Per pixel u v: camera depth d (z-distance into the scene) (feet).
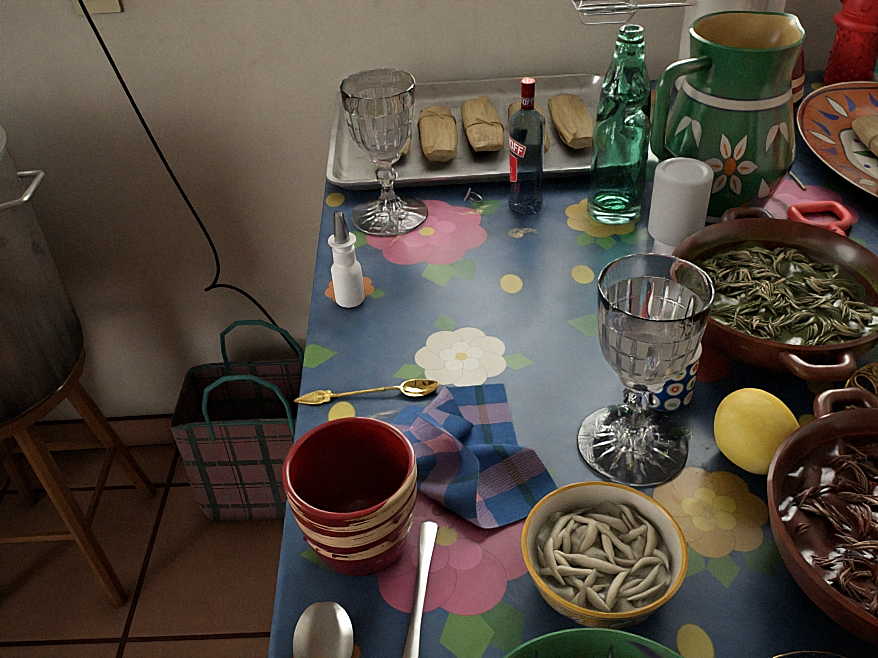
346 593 1.935
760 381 2.411
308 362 2.573
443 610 1.889
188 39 4.027
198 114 4.272
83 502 5.404
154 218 4.650
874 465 2.000
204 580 4.902
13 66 4.073
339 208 3.273
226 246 4.787
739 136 2.747
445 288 2.833
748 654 1.770
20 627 4.713
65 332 4.027
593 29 4.075
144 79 4.143
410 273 2.911
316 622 1.860
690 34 2.741
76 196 4.543
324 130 4.357
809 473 1.957
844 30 3.728
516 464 2.158
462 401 2.402
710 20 2.847
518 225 3.116
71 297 4.970
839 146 3.387
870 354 2.477
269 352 5.304
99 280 4.901
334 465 2.035
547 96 3.968
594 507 1.982
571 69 4.200
